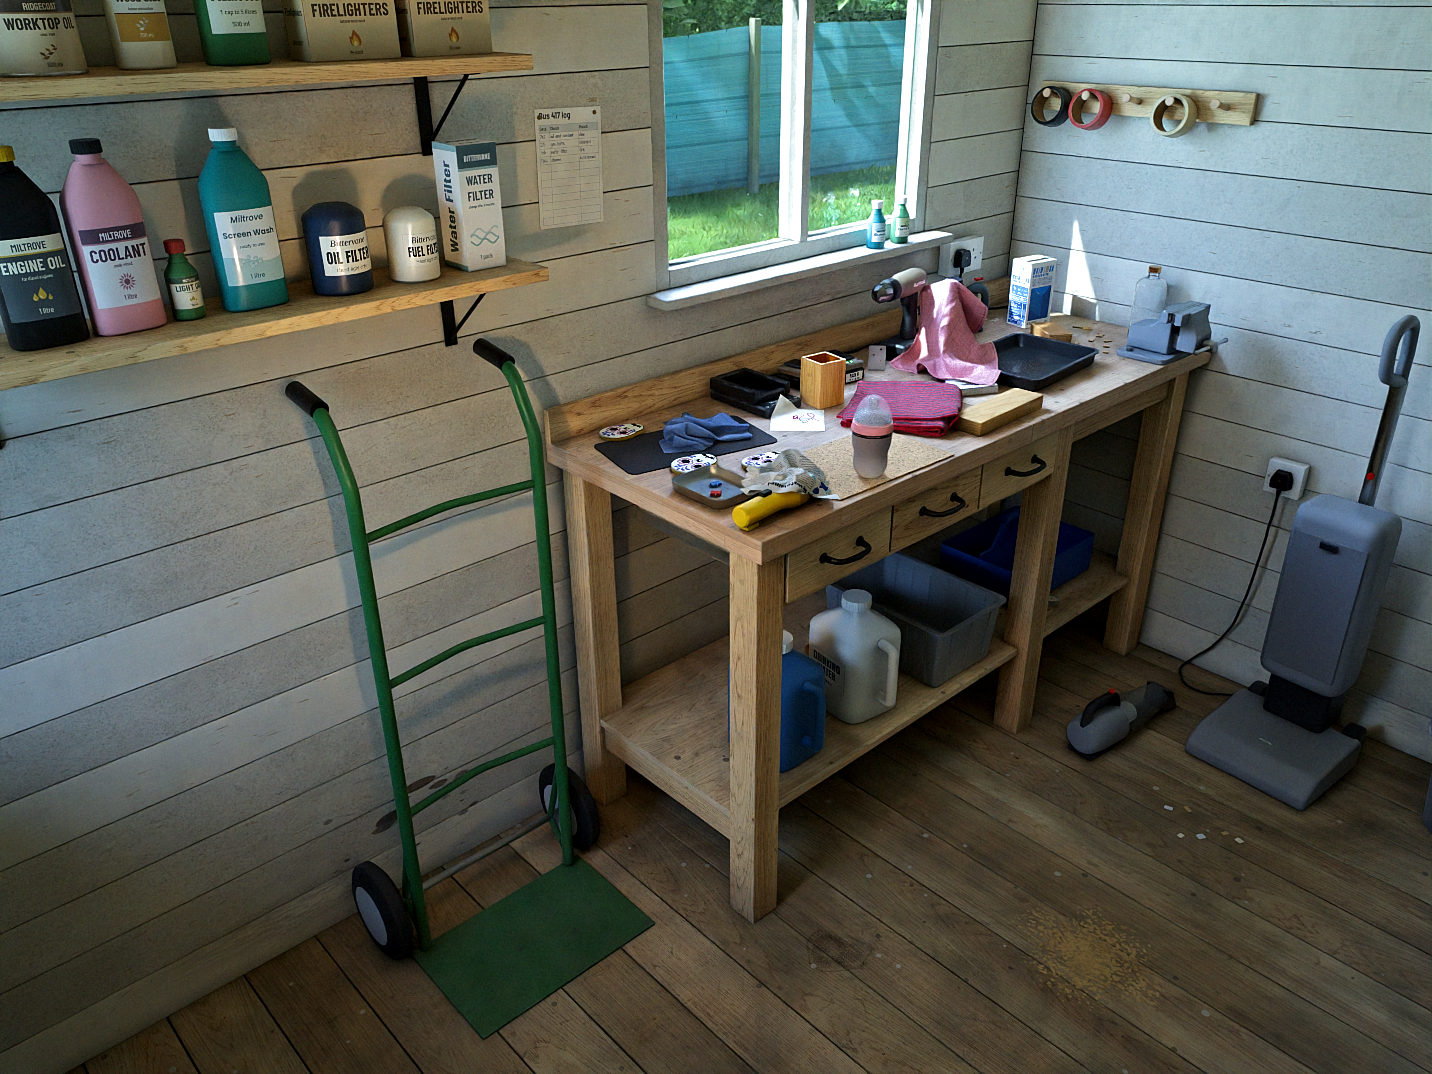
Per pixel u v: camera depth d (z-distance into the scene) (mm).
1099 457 3150
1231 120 2599
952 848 2481
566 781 2326
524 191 2033
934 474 2131
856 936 2255
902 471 2095
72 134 1528
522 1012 2089
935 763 2749
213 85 1444
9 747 1737
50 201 1435
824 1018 2078
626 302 2278
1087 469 3191
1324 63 2441
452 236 1856
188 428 1763
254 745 2029
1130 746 2805
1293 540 2567
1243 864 2431
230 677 1952
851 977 2163
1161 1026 2059
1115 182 2869
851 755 2382
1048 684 3053
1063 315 3066
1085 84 2828
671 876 2409
